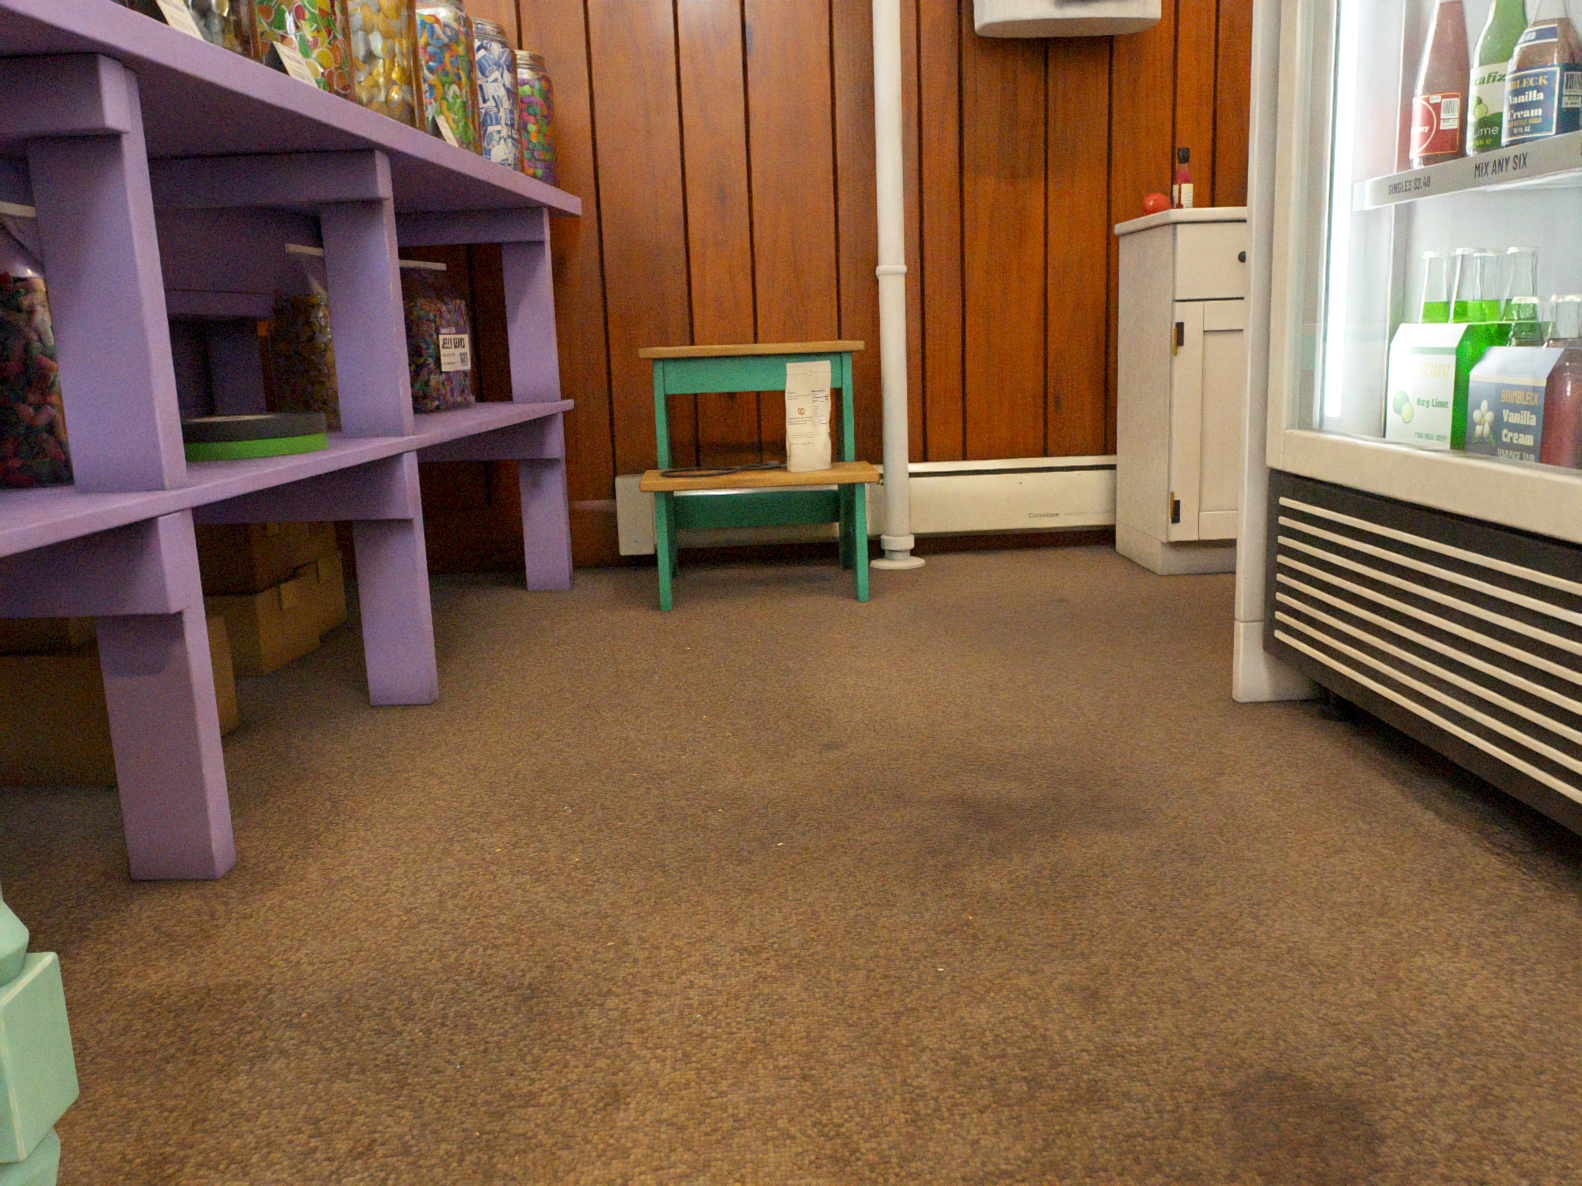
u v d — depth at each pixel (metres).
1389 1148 0.798
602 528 2.896
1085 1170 0.788
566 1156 0.819
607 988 1.028
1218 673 1.869
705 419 2.872
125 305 1.159
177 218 2.027
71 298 1.161
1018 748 1.572
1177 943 1.069
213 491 1.249
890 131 2.619
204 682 1.246
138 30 1.104
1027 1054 0.915
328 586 2.344
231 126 1.467
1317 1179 0.772
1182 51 2.782
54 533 1.010
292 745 1.687
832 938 1.099
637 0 2.696
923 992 1.005
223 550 2.026
